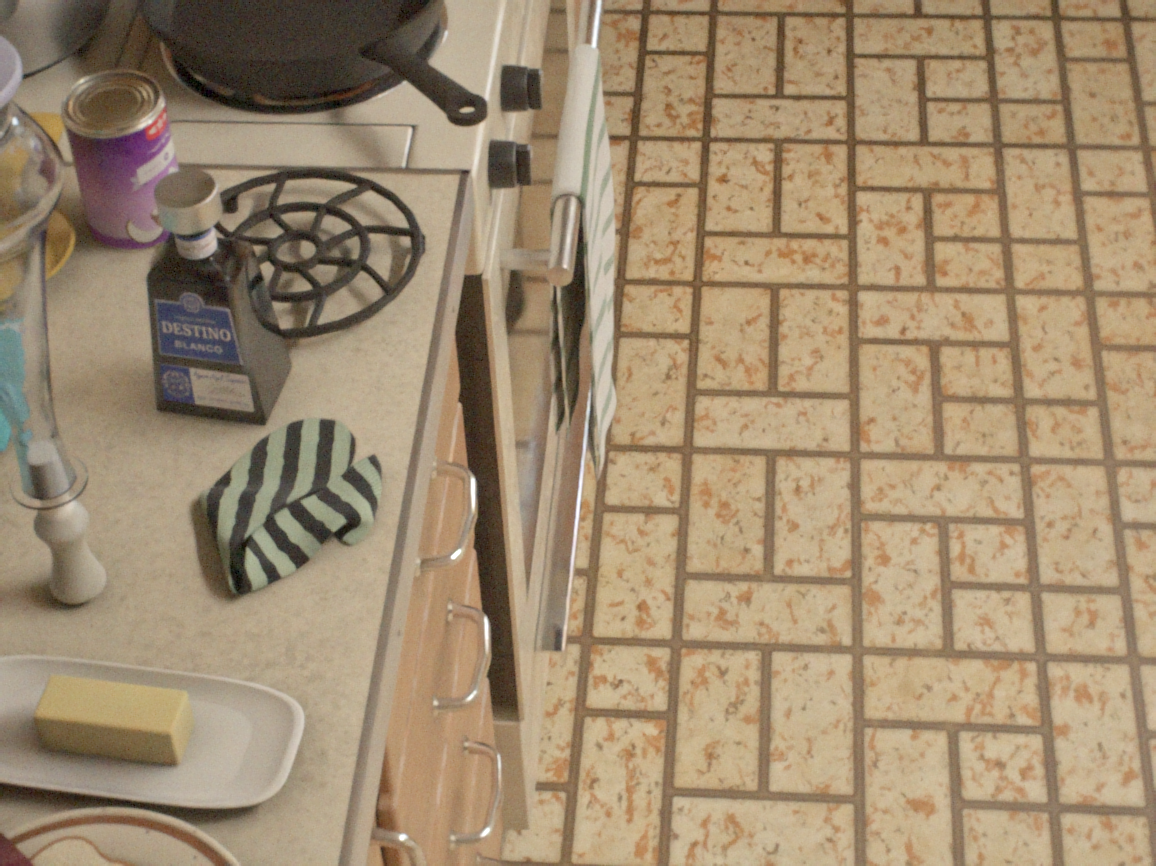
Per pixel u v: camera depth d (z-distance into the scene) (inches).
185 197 56.36
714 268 119.05
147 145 63.63
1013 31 132.72
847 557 104.69
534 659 91.77
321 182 67.83
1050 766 96.10
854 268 118.66
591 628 102.26
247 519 57.37
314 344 62.87
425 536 66.00
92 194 64.67
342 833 51.46
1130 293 116.57
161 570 57.22
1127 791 95.07
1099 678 99.28
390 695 55.73
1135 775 95.62
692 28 134.05
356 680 54.53
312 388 61.65
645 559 105.04
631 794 95.85
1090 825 93.95
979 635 101.20
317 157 69.37
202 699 53.96
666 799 95.61
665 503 107.46
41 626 56.07
